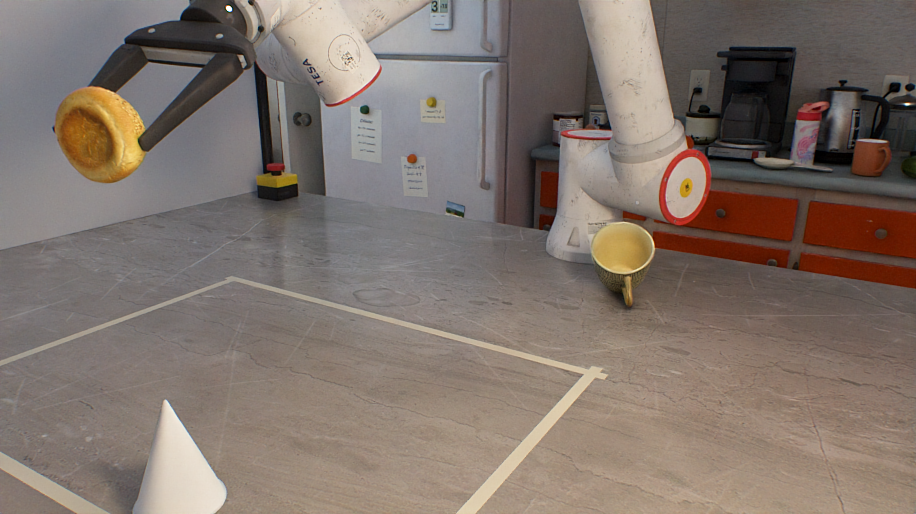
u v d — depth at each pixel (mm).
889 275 1895
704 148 2396
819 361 817
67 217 1309
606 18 902
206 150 1556
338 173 2566
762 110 2048
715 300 1006
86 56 1289
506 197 2303
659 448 640
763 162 2003
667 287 1057
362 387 748
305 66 735
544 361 811
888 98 2255
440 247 1251
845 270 1949
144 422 677
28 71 1206
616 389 748
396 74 2310
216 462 614
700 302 998
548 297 1013
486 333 887
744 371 790
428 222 1421
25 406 704
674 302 997
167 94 1447
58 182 1283
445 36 2174
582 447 641
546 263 1166
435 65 2221
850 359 822
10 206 1218
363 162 2488
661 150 990
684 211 1046
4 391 734
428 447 639
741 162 2125
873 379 774
